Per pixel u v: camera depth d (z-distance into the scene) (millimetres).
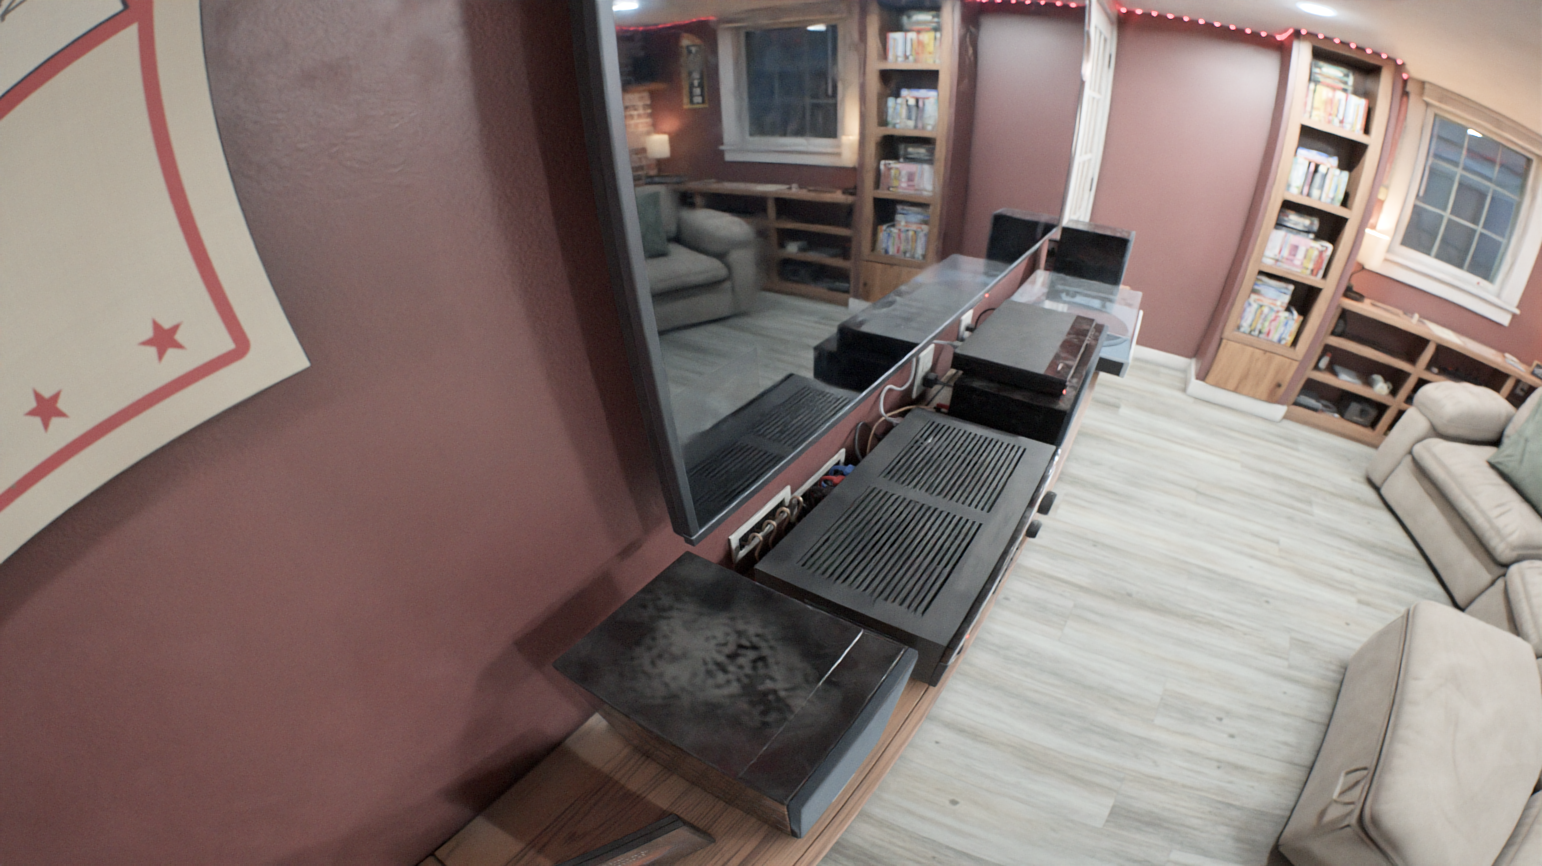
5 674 89
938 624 556
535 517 416
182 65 98
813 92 370
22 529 98
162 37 83
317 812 285
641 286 321
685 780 517
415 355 287
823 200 445
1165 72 1888
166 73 95
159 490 180
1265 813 870
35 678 107
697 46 267
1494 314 1474
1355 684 1013
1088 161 2246
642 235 307
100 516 152
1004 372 892
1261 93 1692
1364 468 1994
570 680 376
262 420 222
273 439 230
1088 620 1495
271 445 230
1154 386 2644
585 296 375
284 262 204
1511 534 1014
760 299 431
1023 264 1577
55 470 113
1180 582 1580
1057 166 1217
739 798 386
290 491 246
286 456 239
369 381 269
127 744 154
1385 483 1763
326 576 277
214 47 119
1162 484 1996
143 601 176
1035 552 1743
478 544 376
